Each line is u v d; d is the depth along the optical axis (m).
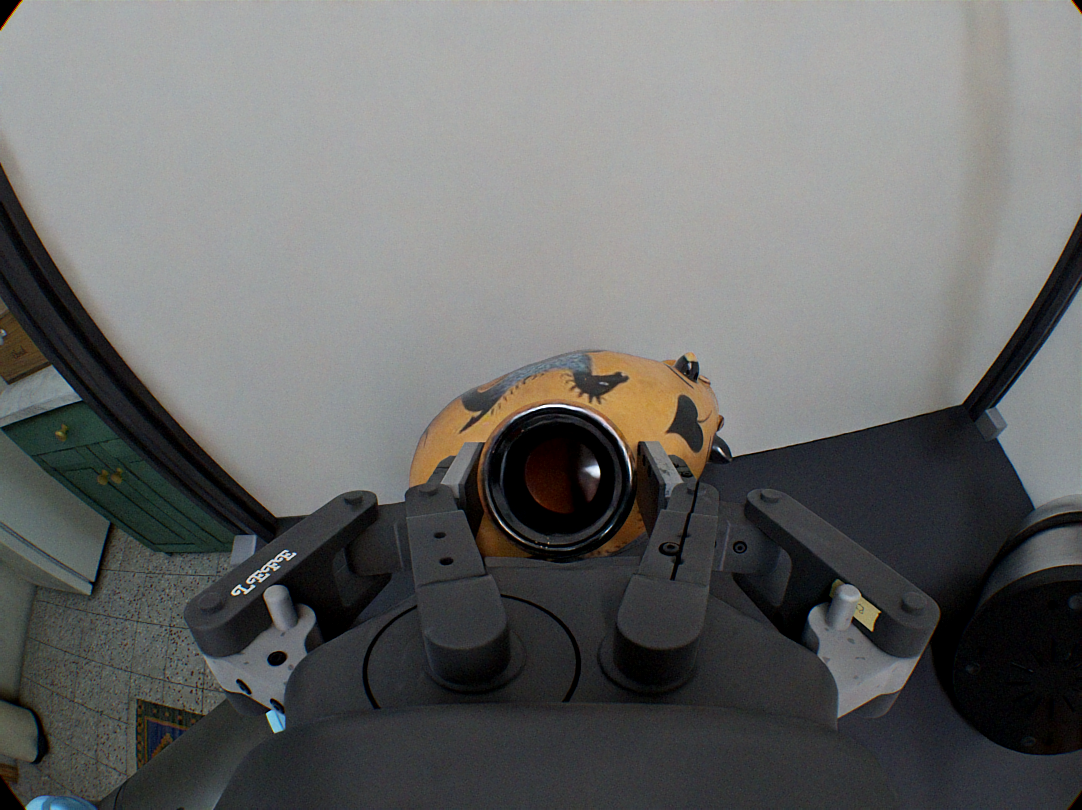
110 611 1.069
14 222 0.107
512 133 0.162
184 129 0.126
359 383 0.260
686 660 0.051
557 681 0.054
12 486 0.786
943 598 0.276
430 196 0.179
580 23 0.128
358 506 0.102
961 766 0.176
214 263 0.179
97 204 0.132
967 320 0.284
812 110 0.157
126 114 0.109
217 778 0.078
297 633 0.067
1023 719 0.142
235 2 0.094
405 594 0.333
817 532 0.084
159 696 0.904
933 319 0.279
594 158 0.175
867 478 0.364
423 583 0.067
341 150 0.154
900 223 0.207
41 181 0.108
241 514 0.322
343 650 0.057
